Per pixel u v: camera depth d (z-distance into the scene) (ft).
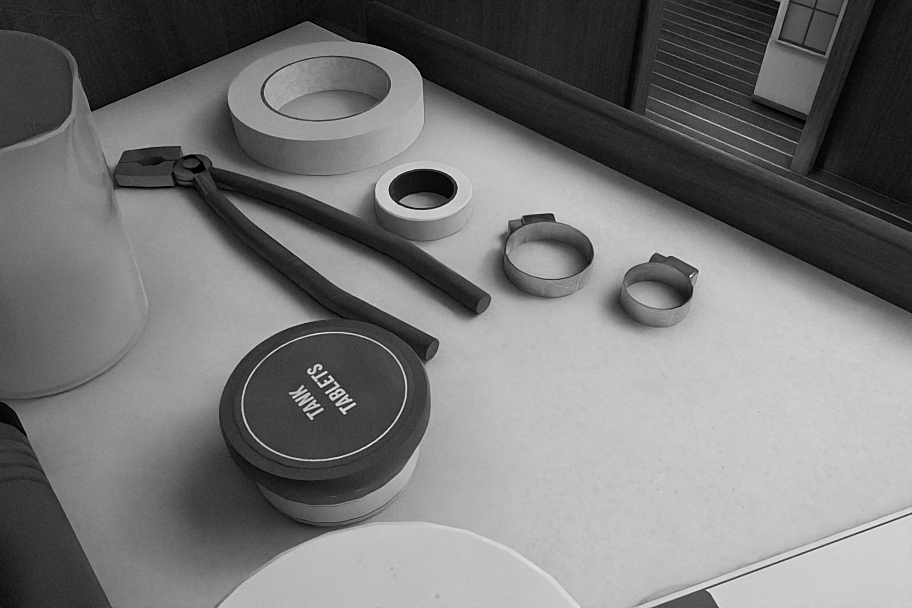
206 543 0.976
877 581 0.925
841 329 1.229
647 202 1.459
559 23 2.830
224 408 0.950
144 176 1.469
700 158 1.380
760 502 1.014
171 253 1.362
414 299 1.280
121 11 1.637
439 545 0.620
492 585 0.597
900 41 5.535
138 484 1.036
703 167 1.383
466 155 1.568
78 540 0.909
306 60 1.685
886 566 0.938
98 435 1.092
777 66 6.845
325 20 2.000
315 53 1.704
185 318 1.251
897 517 0.984
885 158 6.044
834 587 0.920
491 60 1.617
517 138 1.611
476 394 1.141
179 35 1.760
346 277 1.318
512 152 1.575
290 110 1.690
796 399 1.132
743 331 1.227
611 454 1.067
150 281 1.313
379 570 0.606
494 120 1.659
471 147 1.588
